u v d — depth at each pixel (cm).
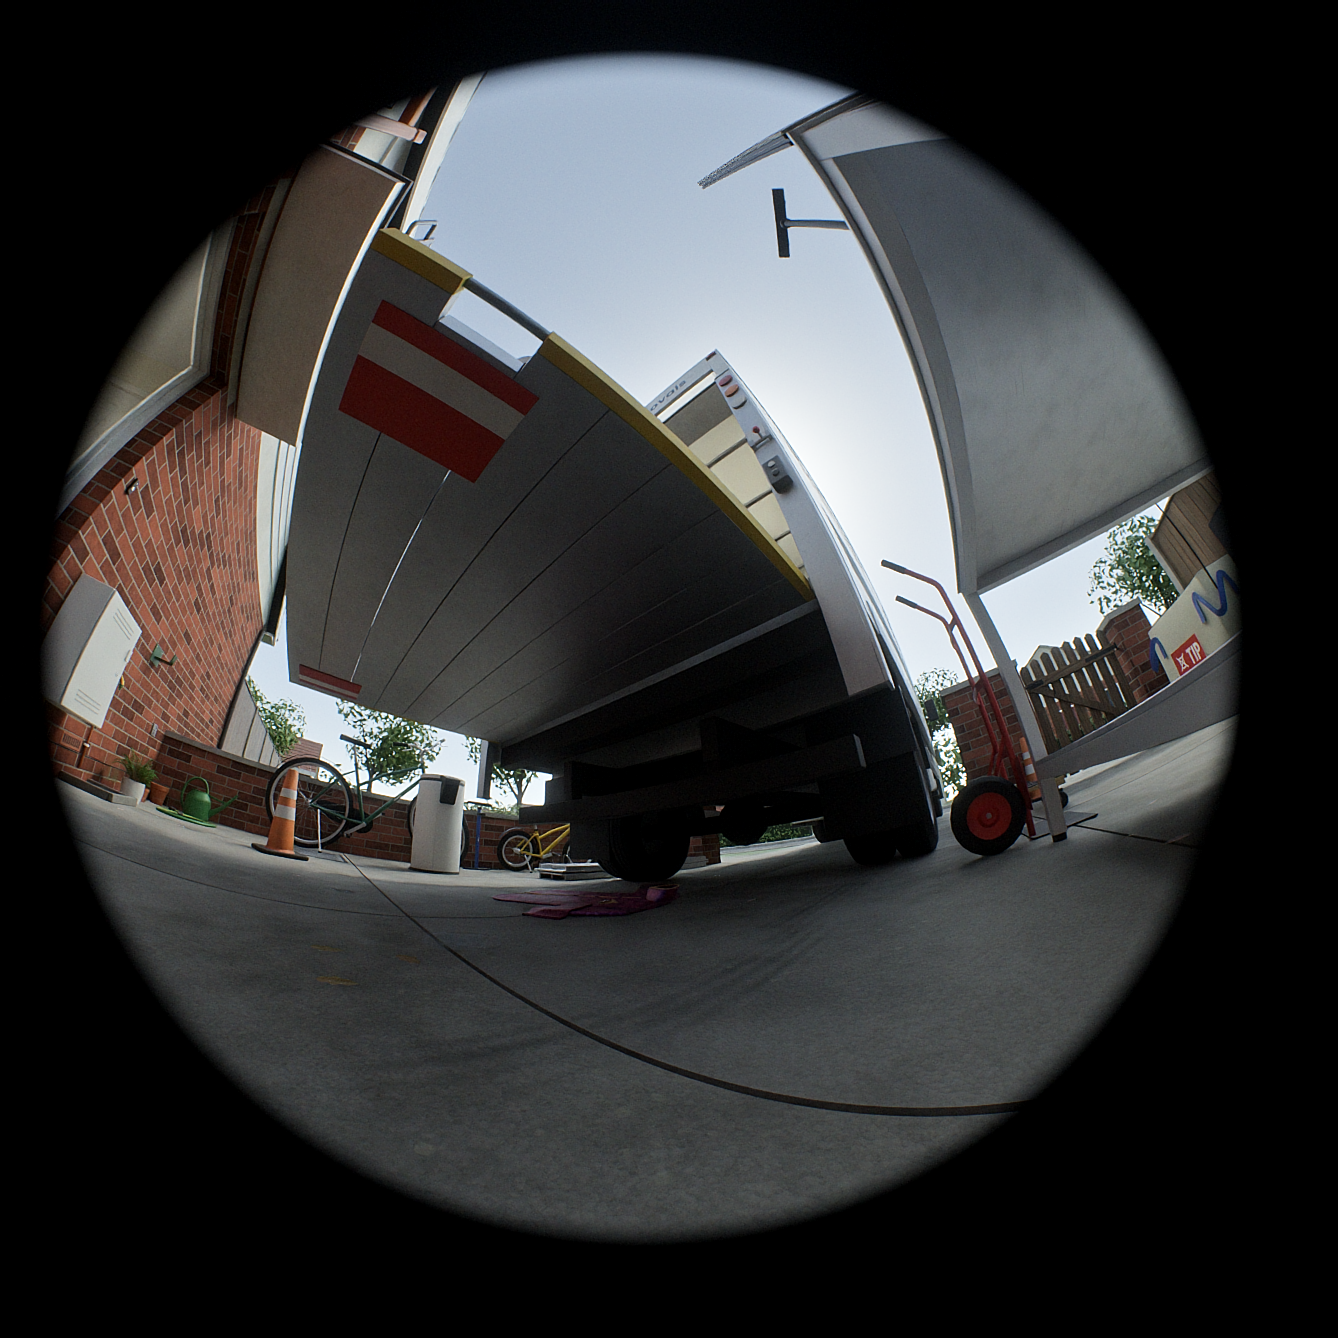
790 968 41.1
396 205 67.8
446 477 63.0
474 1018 27.3
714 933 69.7
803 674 140.4
